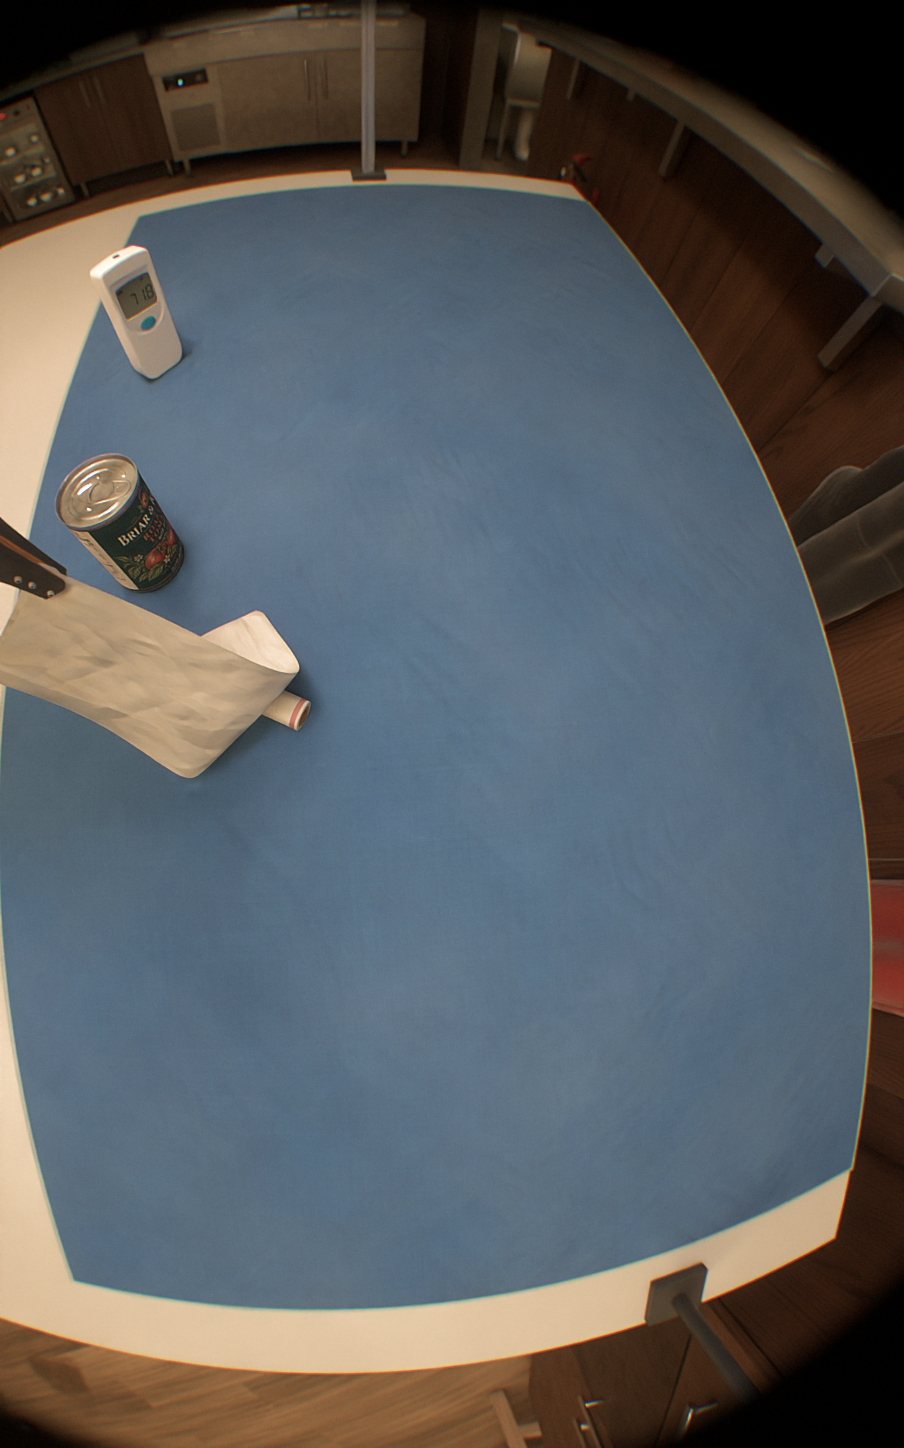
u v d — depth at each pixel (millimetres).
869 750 546
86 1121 302
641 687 359
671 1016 314
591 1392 451
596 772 348
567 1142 298
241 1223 287
